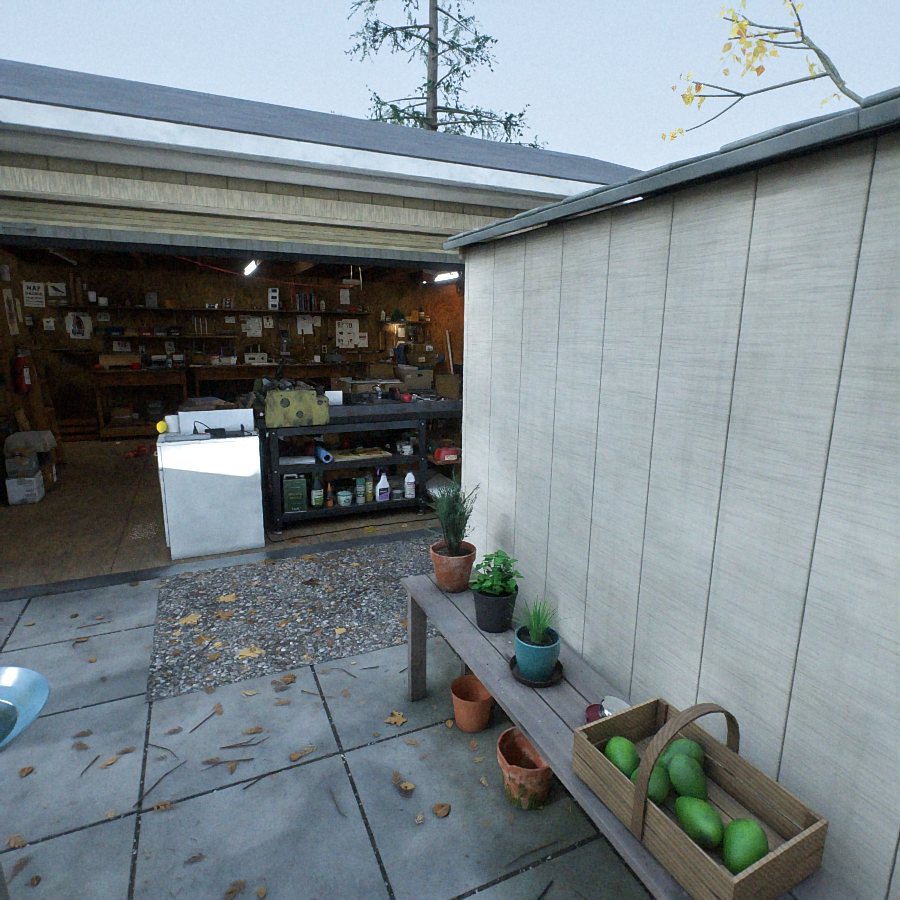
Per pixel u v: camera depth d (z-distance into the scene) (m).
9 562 3.387
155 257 7.267
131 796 1.724
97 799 1.712
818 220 1.016
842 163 0.972
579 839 1.599
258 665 2.386
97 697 2.178
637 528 1.503
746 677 1.227
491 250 2.110
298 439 6.023
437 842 1.584
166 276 7.357
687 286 1.294
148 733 1.994
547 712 1.409
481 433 2.297
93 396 7.279
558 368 1.777
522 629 1.589
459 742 1.967
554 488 1.847
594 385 1.622
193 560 3.450
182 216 3.089
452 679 2.318
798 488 1.087
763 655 1.184
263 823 1.637
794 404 1.082
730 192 1.174
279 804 1.702
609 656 1.651
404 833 1.611
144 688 2.236
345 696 2.194
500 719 2.086
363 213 3.299
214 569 3.324
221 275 7.622
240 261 7.687
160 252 3.076
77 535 3.830
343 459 3.998
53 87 3.031
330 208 3.218
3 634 2.608
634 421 1.484
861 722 1.012
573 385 1.713
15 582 3.128
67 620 2.737
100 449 6.439
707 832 1.001
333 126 4.013
